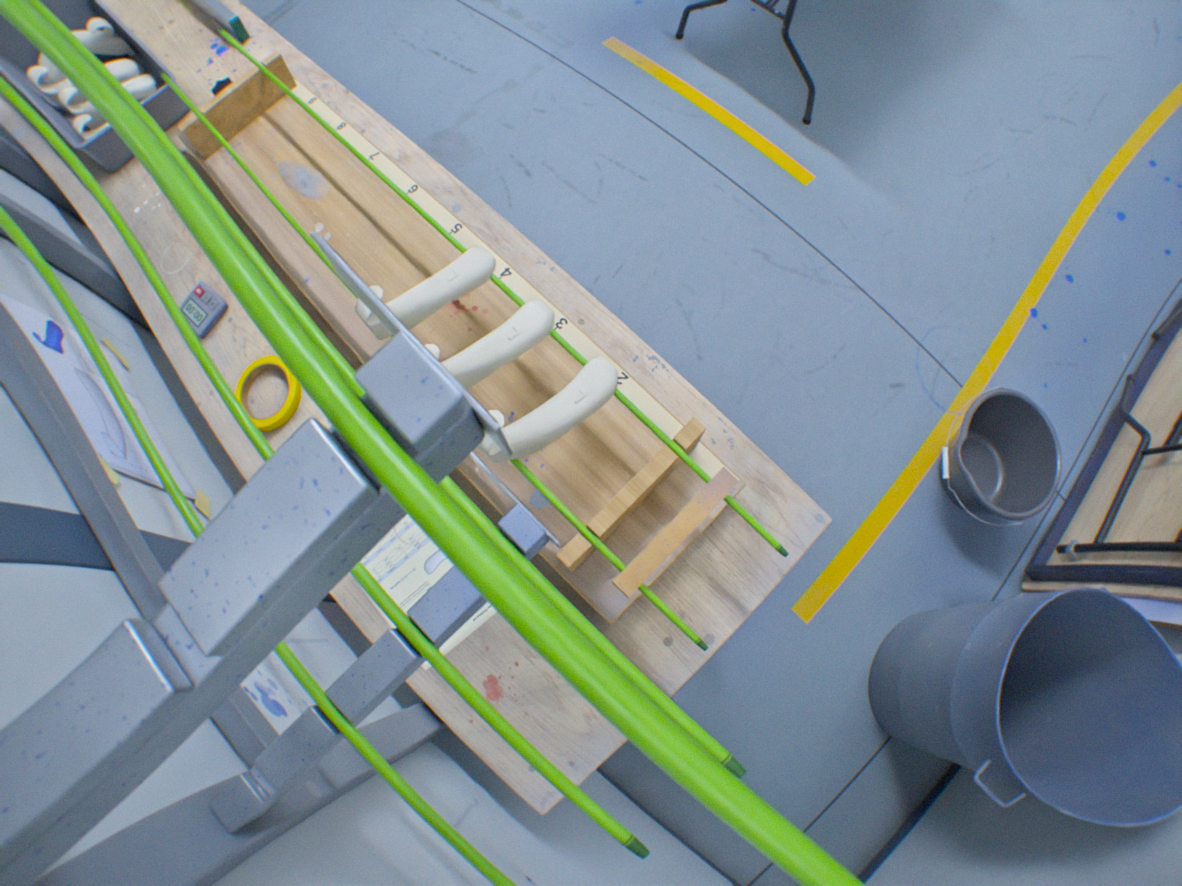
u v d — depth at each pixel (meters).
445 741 0.827
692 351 1.815
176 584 0.114
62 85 0.947
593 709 0.728
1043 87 2.170
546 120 2.038
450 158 1.996
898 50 2.191
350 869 0.390
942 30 2.242
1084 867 0.973
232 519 0.118
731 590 0.766
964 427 1.508
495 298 0.825
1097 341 1.849
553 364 0.801
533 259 0.882
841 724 1.541
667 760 0.109
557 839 0.810
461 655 0.744
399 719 0.632
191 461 0.801
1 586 0.324
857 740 1.527
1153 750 0.971
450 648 0.746
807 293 1.868
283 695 0.541
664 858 1.148
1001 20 2.275
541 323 0.708
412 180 0.876
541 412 0.664
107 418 0.610
